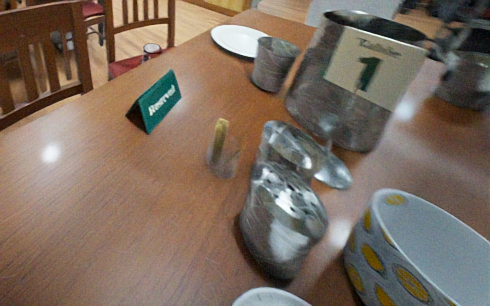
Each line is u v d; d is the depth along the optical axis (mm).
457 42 1416
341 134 310
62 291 187
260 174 205
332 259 208
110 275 196
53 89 583
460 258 175
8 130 1118
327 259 208
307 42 615
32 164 287
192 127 345
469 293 170
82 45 600
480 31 2325
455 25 2499
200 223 232
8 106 515
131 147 312
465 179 278
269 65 403
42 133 330
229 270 200
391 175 281
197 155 302
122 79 452
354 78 249
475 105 381
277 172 204
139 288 190
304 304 177
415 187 269
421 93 427
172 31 1112
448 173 285
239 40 608
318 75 323
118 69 924
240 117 365
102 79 1507
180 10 2814
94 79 1505
